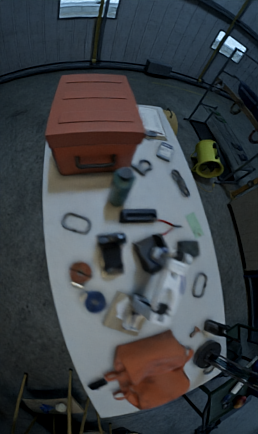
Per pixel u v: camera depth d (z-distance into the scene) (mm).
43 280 1257
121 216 615
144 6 1049
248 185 1705
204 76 2899
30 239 1335
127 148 535
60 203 595
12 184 1433
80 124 422
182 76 2965
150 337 501
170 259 349
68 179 631
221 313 600
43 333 1090
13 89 1873
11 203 1377
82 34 1567
